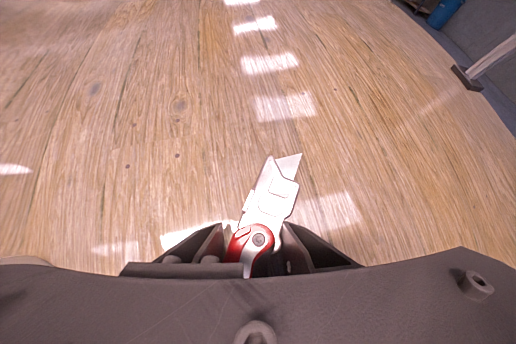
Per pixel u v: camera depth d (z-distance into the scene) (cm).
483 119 18.4
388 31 23.1
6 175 9.4
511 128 155.6
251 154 12.1
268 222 9.2
